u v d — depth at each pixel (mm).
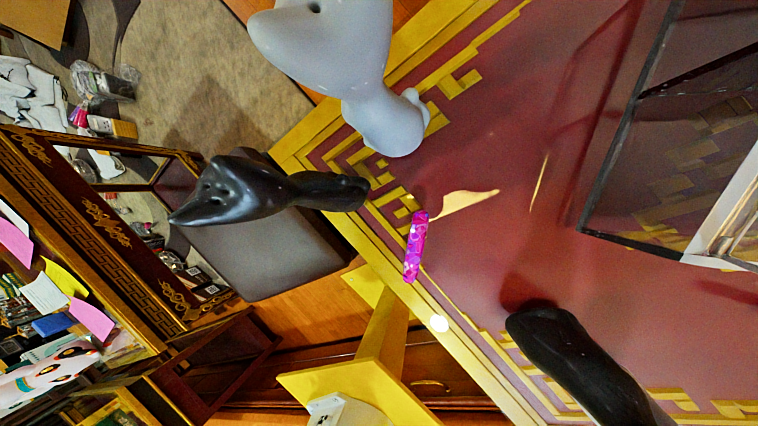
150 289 520
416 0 554
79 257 458
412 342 803
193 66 845
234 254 516
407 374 679
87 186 576
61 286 490
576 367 99
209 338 1025
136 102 1022
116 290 479
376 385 345
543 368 111
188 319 549
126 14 868
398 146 110
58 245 447
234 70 790
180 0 768
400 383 334
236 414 905
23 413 1605
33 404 1564
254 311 1307
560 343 112
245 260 510
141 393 764
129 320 452
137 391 760
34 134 565
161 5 800
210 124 915
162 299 537
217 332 1066
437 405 533
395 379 333
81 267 450
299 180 98
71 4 933
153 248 1332
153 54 891
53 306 564
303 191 94
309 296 1089
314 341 1205
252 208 66
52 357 514
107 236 538
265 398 915
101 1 888
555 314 131
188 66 853
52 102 1220
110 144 701
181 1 768
